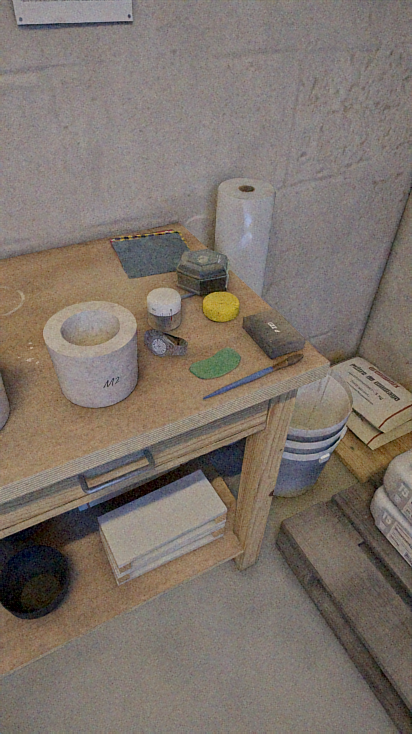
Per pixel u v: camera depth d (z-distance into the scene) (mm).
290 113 1140
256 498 1066
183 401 716
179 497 1202
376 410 1557
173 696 1101
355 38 1098
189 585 1292
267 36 999
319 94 1146
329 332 1810
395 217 1573
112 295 925
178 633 1201
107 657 1157
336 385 1410
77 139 947
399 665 1034
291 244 1418
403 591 1294
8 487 604
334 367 1711
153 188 1089
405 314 1701
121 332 661
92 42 855
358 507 1323
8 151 902
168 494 1208
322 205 1378
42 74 851
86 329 716
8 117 867
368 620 1101
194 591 1280
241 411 817
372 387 1626
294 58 1058
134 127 984
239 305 878
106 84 909
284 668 1149
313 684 1126
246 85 1043
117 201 1068
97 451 645
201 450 834
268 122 1125
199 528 1188
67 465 633
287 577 1315
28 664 1142
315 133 1210
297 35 1029
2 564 1182
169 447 781
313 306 1663
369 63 1158
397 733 1059
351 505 1328
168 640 1189
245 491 1090
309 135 1205
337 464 1607
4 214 969
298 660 1163
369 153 1343
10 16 780
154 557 1138
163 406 707
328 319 1754
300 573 1279
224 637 1197
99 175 1012
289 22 1003
